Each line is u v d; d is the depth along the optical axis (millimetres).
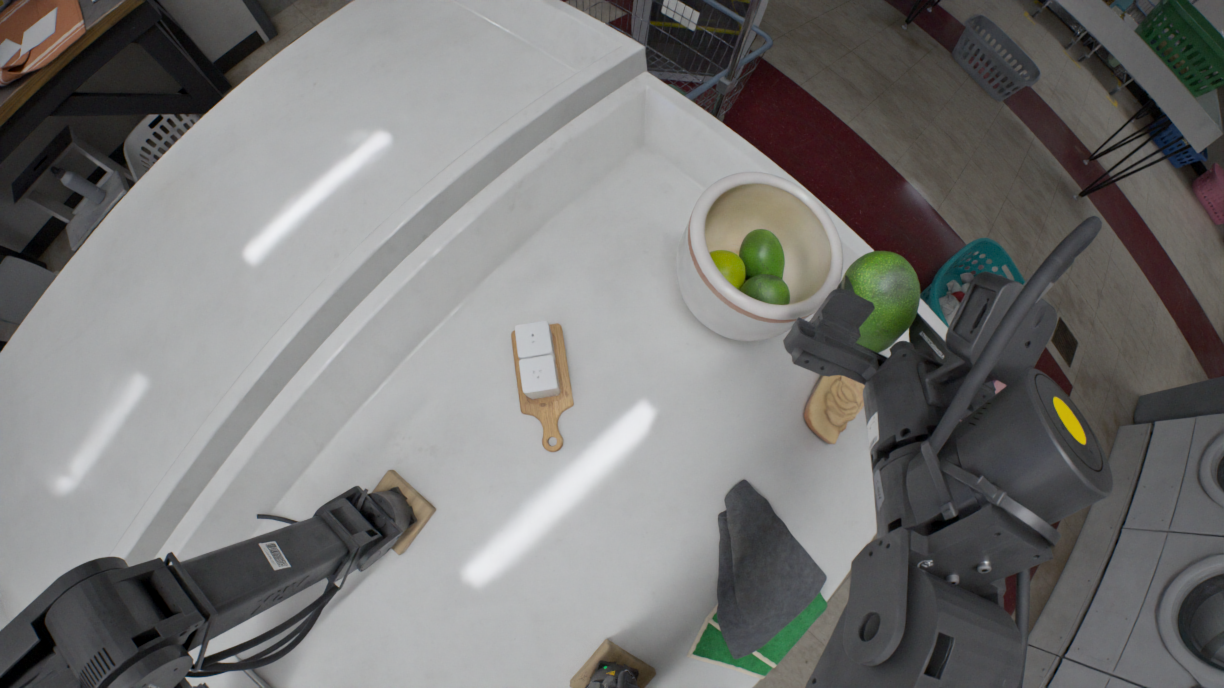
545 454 566
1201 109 1040
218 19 1444
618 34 649
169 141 1454
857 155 1759
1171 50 1120
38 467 465
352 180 640
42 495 455
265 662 262
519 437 569
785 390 608
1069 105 2185
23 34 634
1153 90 1166
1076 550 1378
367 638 485
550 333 543
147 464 501
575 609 522
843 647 153
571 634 513
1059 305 1696
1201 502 952
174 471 436
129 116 1394
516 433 570
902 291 277
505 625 509
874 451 218
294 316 502
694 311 551
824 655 161
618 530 550
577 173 628
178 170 628
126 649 134
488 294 610
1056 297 1706
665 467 573
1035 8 2560
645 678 489
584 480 562
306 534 336
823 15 2025
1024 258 1736
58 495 461
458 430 564
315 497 525
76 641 122
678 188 670
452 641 497
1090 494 104
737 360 613
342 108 676
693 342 614
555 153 582
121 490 483
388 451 550
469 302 605
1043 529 113
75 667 117
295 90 684
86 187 1114
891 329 295
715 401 597
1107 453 1529
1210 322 1868
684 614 529
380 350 543
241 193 623
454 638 499
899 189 1737
